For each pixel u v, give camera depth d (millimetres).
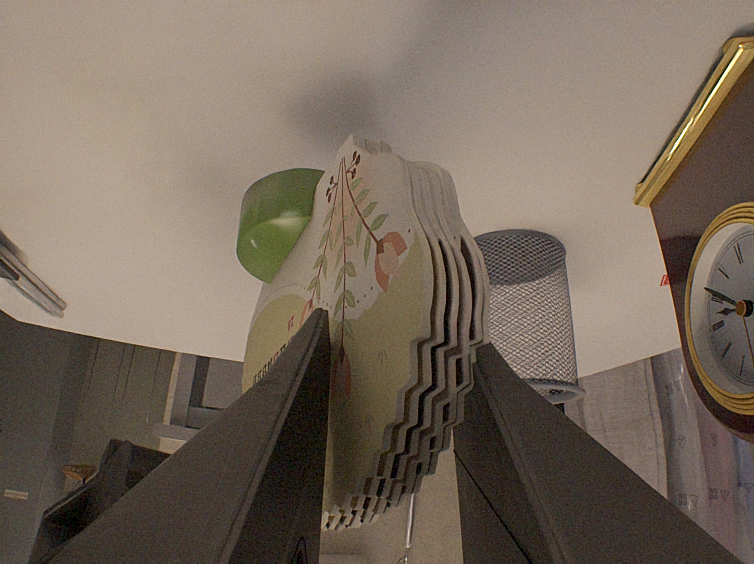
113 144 202
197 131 194
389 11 134
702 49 128
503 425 56
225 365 896
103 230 292
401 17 136
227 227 282
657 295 346
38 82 157
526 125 181
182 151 208
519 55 147
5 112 172
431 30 140
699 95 148
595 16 126
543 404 59
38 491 2046
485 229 267
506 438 54
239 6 132
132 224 282
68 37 137
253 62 156
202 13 134
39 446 2143
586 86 156
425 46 147
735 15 113
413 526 1208
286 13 136
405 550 1172
